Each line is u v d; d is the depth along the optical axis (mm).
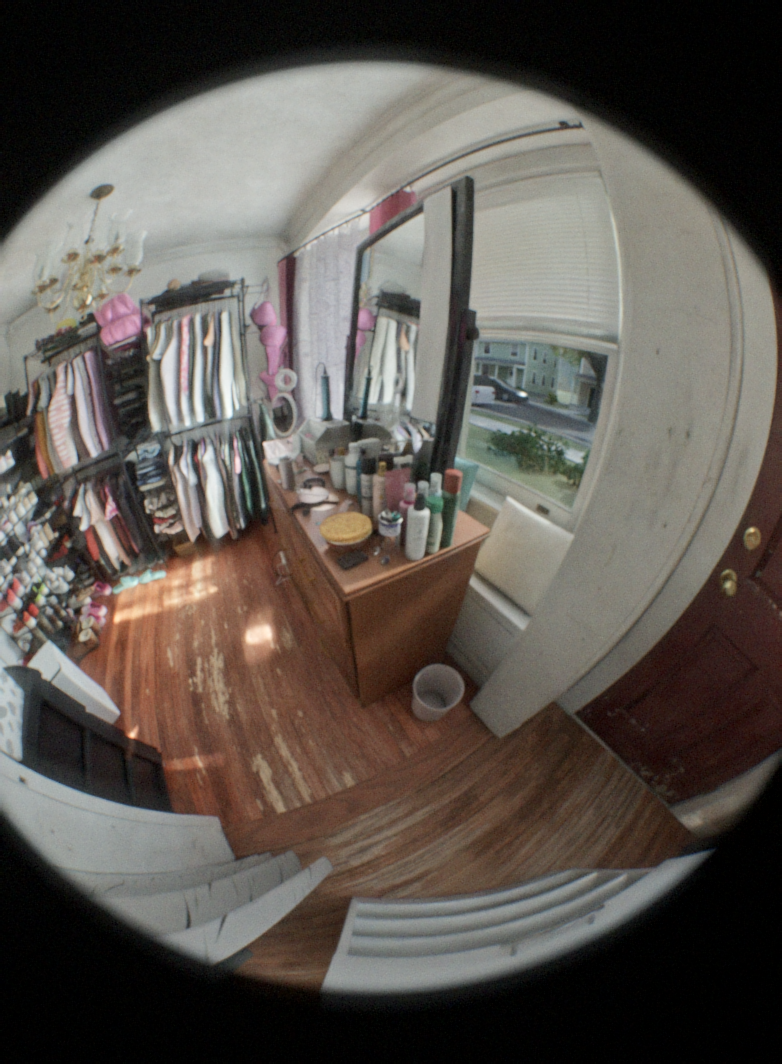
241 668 1120
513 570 825
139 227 402
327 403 1100
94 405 924
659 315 156
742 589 219
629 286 173
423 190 532
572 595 485
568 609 500
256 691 1027
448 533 624
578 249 343
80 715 332
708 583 334
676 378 185
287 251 1274
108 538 1316
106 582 1491
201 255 999
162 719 800
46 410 685
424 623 823
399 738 877
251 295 1405
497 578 880
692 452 202
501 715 789
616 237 234
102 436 1045
